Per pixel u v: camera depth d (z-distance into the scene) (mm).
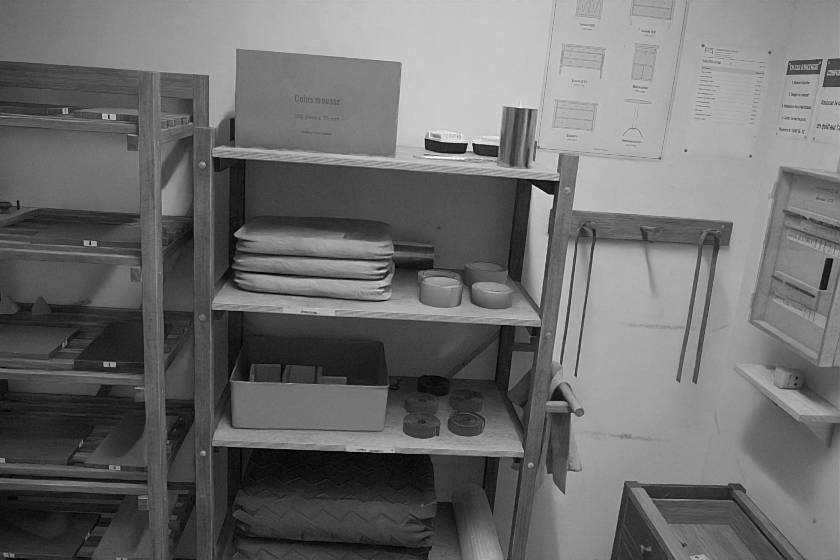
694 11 1841
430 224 1941
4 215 1617
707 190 1970
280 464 1872
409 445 1633
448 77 1842
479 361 2057
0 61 1694
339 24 1789
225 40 1780
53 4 1729
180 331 1791
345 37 1799
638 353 2086
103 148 1828
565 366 2081
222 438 1594
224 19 1767
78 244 1471
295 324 1989
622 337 2069
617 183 1947
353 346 1929
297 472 1841
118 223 1711
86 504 1910
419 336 2024
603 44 1846
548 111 1882
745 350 2008
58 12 1734
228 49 1786
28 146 1813
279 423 1649
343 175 1890
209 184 1434
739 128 1928
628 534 1862
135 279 1419
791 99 1846
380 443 1631
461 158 1551
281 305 1519
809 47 1782
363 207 1916
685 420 2156
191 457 2074
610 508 2220
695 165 1949
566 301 2028
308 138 1484
